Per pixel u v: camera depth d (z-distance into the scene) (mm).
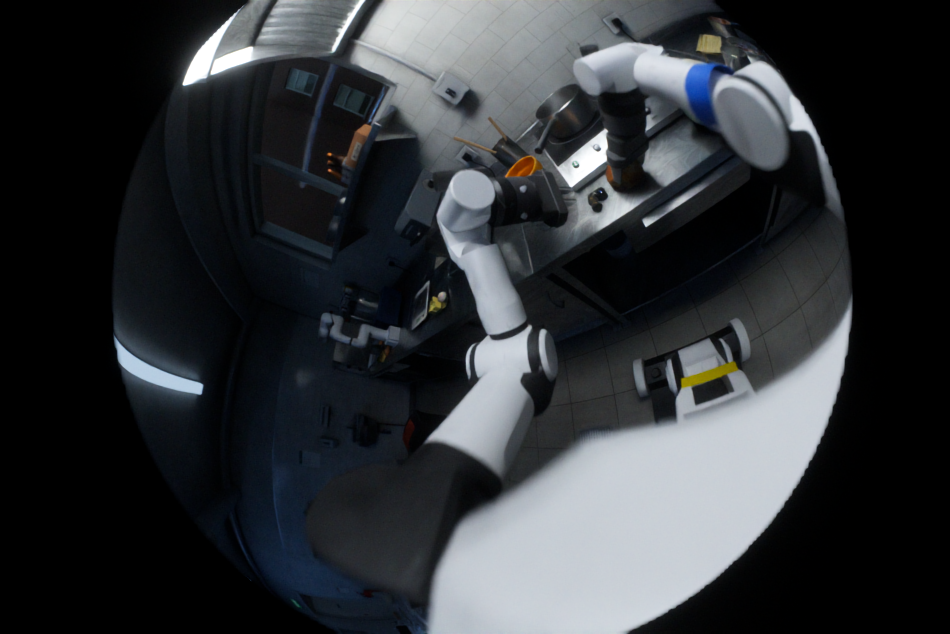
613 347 1092
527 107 700
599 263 1142
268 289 1789
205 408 693
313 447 1660
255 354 1654
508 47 470
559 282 722
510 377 252
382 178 970
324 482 1487
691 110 100
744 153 58
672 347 806
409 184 1024
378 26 328
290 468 1304
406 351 1214
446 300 944
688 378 291
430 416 1893
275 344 1909
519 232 699
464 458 137
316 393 2038
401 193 1067
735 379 181
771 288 385
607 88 189
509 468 155
